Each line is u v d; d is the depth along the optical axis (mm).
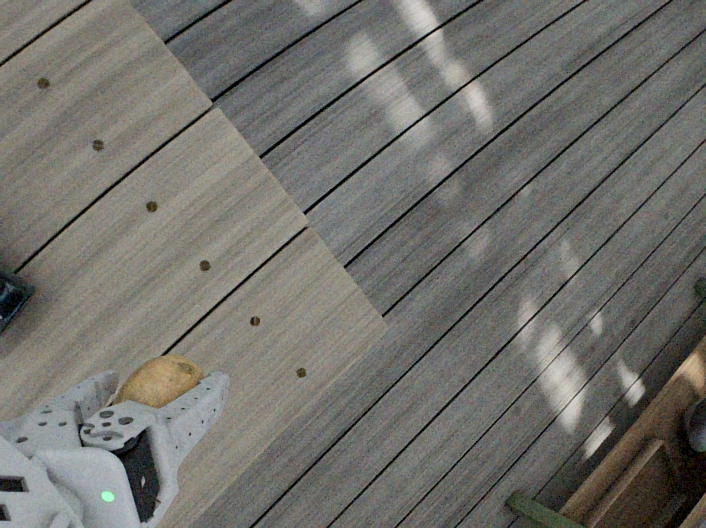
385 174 1281
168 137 377
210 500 455
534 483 1721
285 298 446
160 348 410
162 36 991
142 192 378
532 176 1466
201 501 452
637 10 1501
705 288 1836
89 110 347
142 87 359
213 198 402
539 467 1715
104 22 335
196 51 1029
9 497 170
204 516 1272
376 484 1464
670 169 1698
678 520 1810
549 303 1589
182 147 383
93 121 350
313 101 1164
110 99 352
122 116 358
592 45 1457
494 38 1318
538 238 1521
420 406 1471
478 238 1434
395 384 1425
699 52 1654
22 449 189
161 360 271
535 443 1684
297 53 1121
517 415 1627
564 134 1482
